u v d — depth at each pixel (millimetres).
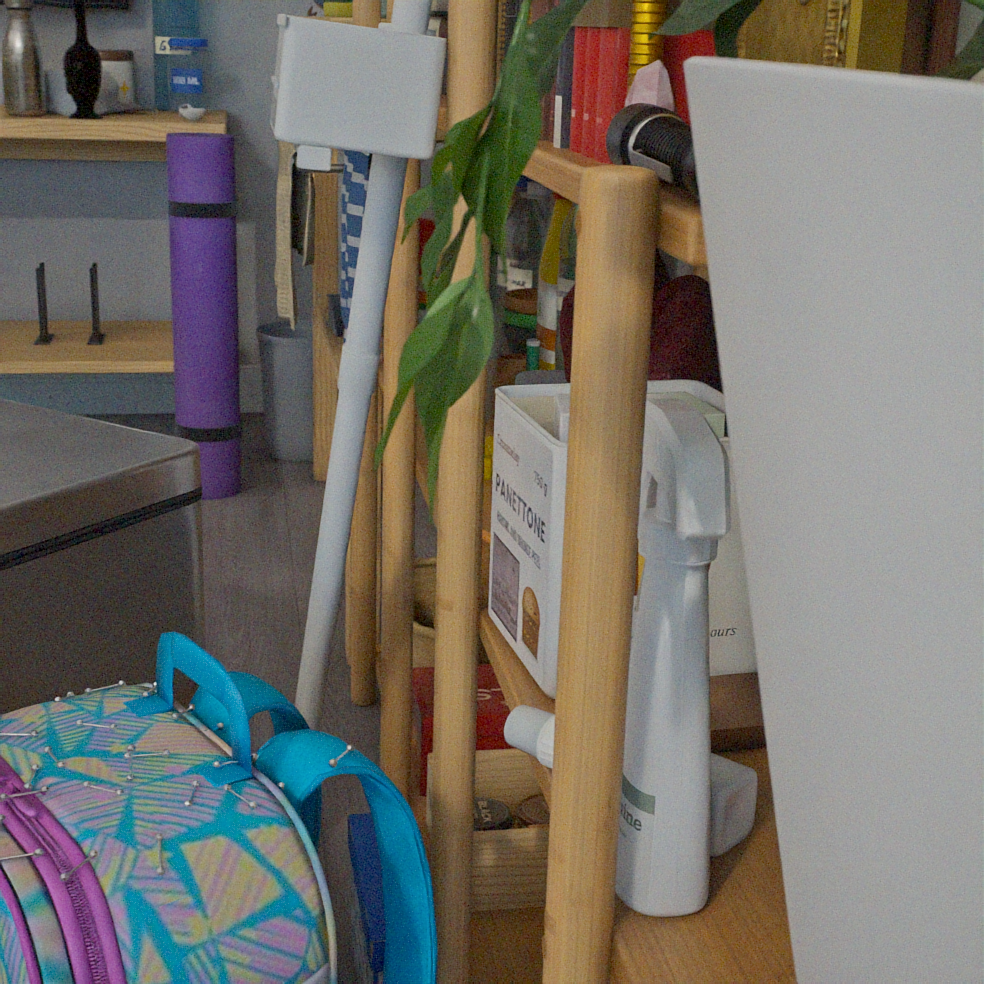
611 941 656
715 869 707
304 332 2893
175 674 1184
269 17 2950
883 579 289
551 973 655
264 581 2218
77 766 822
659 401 659
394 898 908
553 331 1670
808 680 332
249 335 3130
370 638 1798
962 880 295
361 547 1760
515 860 1296
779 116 280
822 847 349
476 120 422
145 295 3070
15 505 1015
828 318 282
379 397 1837
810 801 350
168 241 3045
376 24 1590
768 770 804
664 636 641
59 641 1071
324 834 1535
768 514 335
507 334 2000
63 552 1058
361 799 1606
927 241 250
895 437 273
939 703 285
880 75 251
